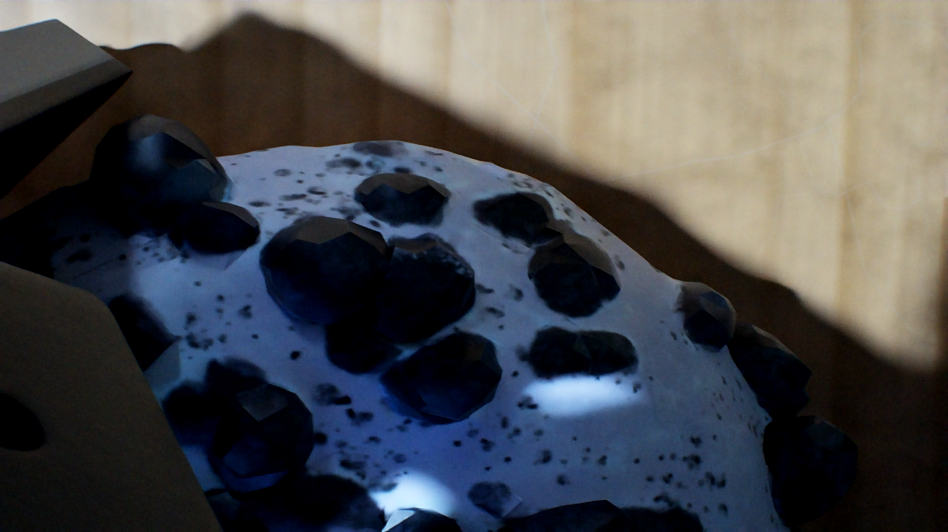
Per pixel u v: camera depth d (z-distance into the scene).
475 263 0.083
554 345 0.081
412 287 0.077
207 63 0.104
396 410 0.080
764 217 0.114
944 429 0.121
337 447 0.080
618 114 0.111
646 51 0.110
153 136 0.083
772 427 0.095
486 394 0.078
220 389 0.078
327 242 0.077
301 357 0.079
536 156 0.110
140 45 0.103
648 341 0.087
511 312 0.082
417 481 0.082
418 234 0.083
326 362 0.079
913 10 0.113
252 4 0.104
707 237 0.114
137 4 0.102
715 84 0.111
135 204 0.081
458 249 0.083
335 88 0.106
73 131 0.099
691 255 0.114
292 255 0.077
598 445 0.082
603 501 0.082
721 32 0.111
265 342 0.079
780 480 0.093
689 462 0.085
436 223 0.084
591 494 0.082
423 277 0.078
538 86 0.109
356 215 0.083
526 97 0.109
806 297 0.117
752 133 0.113
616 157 0.111
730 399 0.091
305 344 0.079
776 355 0.097
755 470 0.091
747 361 0.097
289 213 0.083
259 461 0.077
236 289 0.079
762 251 0.115
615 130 0.111
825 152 0.114
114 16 0.102
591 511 0.081
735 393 0.093
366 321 0.079
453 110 0.108
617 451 0.082
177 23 0.103
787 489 0.093
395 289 0.077
